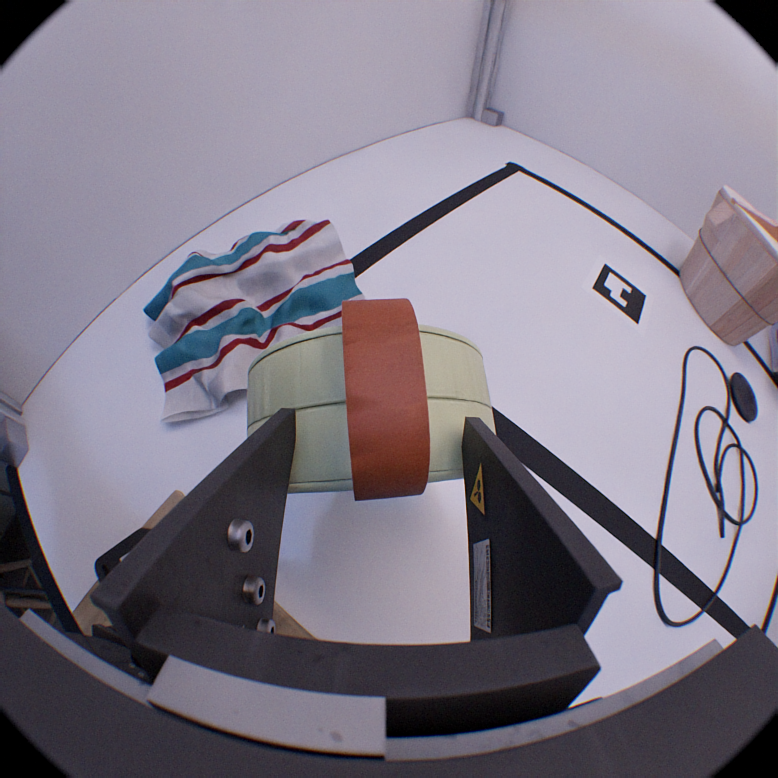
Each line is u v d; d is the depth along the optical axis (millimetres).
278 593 192
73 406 241
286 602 189
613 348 296
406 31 311
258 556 64
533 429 253
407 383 69
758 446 247
